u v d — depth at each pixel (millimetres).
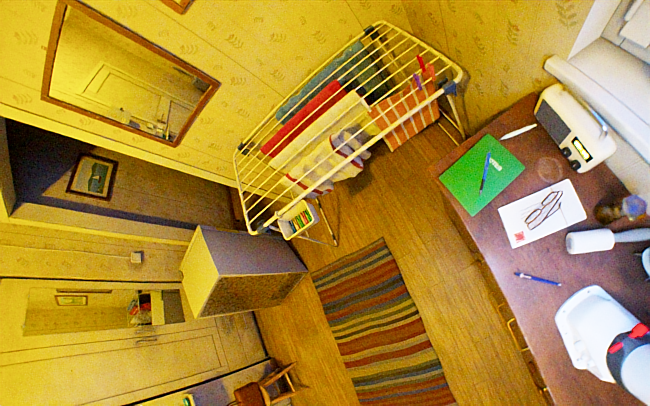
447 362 1102
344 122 866
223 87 860
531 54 386
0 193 563
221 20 612
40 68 393
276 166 956
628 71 221
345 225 1719
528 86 479
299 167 847
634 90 216
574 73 290
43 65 393
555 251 386
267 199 2280
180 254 1751
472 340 1058
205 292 1181
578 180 372
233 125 1063
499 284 456
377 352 1363
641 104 209
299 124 892
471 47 609
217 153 1171
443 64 909
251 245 1592
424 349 1197
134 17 458
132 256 1346
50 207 900
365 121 891
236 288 1308
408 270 1388
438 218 1343
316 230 1861
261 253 1590
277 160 929
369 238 1589
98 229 1152
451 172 571
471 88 832
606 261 305
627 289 265
